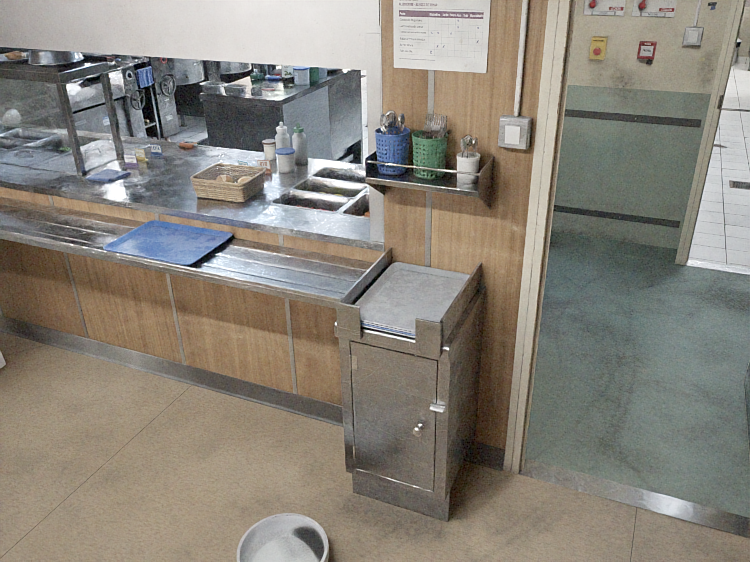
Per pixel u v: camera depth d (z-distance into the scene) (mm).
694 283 3973
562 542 2333
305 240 2543
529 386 2449
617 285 3969
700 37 3577
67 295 3283
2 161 3358
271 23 2230
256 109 4535
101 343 3343
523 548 2314
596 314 3681
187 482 2620
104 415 2993
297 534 2343
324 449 2771
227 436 2853
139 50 2549
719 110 3723
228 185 2752
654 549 2300
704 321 3596
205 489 2586
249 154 3384
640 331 3520
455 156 2150
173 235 2695
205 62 6783
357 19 2097
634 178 4079
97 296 3193
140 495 2564
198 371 3137
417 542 2345
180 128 7293
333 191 3015
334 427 2891
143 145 3561
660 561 2256
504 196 2143
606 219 4259
